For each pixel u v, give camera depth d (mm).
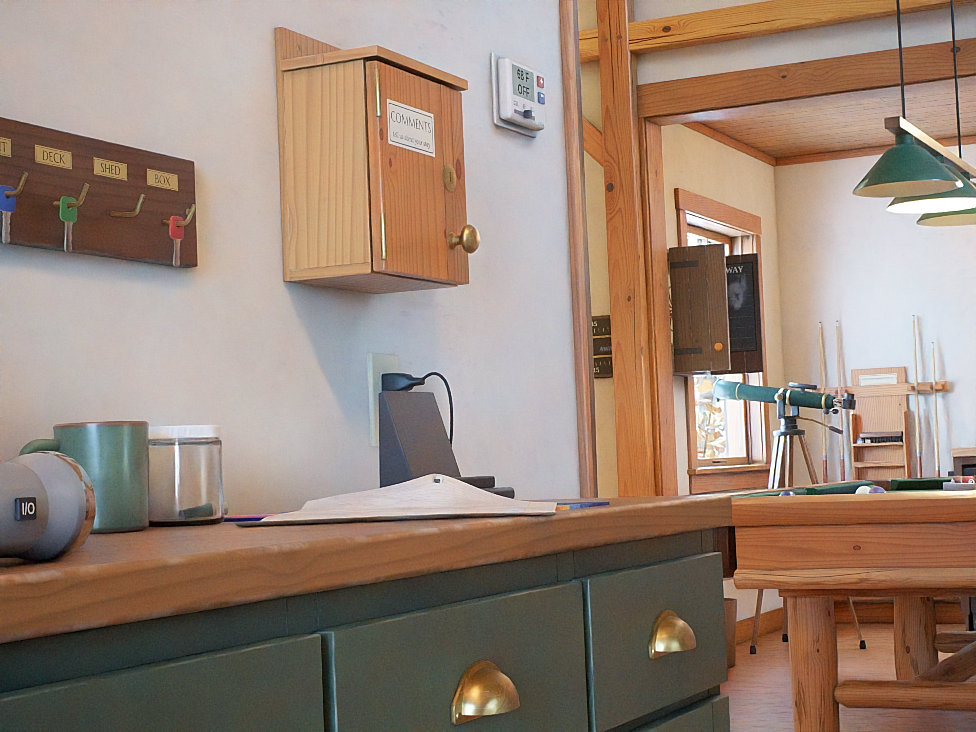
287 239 1964
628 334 7380
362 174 1923
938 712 6148
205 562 1075
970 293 9148
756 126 8655
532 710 1492
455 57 2393
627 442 7367
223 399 1849
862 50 7066
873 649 8119
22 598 926
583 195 2773
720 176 8784
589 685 1616
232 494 1853
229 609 1133
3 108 1568
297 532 1350
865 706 5251
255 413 1901
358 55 1923
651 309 7416
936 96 8090
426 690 1325
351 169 1929
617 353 7399
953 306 9185
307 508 1889
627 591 1703
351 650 1230
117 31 1723
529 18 2625
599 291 7545
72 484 1031
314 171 1951
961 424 9150
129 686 1006
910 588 5124
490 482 2011
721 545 5128
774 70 7204
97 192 1652
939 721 5949
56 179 1600
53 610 947
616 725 1658
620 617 1682
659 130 7610
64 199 1582
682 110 7377
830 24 7099
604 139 7452
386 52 1931
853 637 8661
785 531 5026
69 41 1656
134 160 1706
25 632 927
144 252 1711
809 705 5271
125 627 1037
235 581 1103
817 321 9505
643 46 7390
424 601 1371
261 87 1951
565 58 2723
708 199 8521
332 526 1454
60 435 1518
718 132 8746
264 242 1937
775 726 5982
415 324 2243
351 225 1927
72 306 1637
